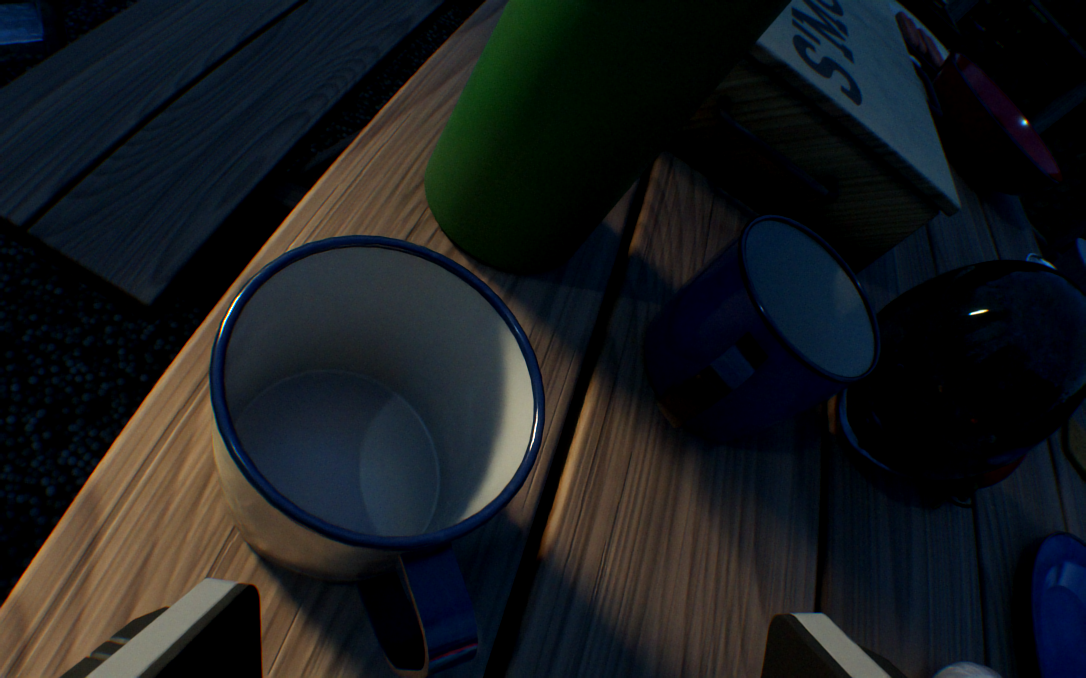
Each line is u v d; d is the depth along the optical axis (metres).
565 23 0.201
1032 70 2.924
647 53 0.199
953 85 0.708
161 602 0.169
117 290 0.502
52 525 0.716
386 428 0.230
